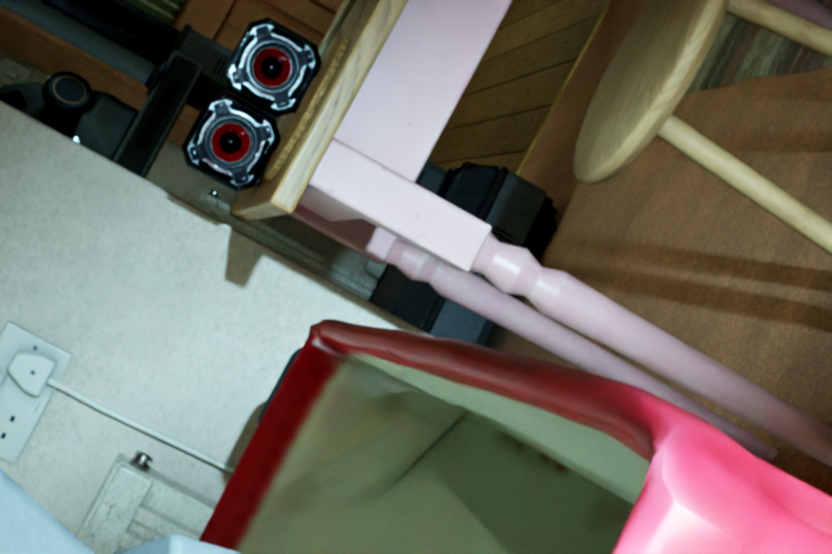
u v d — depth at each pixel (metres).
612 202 3.634
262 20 1.752
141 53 3.942
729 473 0.145
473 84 6.519
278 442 0.409
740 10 1.830
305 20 7.409
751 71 3.145
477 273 3.919
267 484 0.407
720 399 1.608
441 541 0.416
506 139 5.232
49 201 2.012
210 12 7.344
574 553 0.421
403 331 0.295
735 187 1.780
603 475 0.309
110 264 2.028
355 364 0.407
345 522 0.412
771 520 0.145
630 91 1.806
